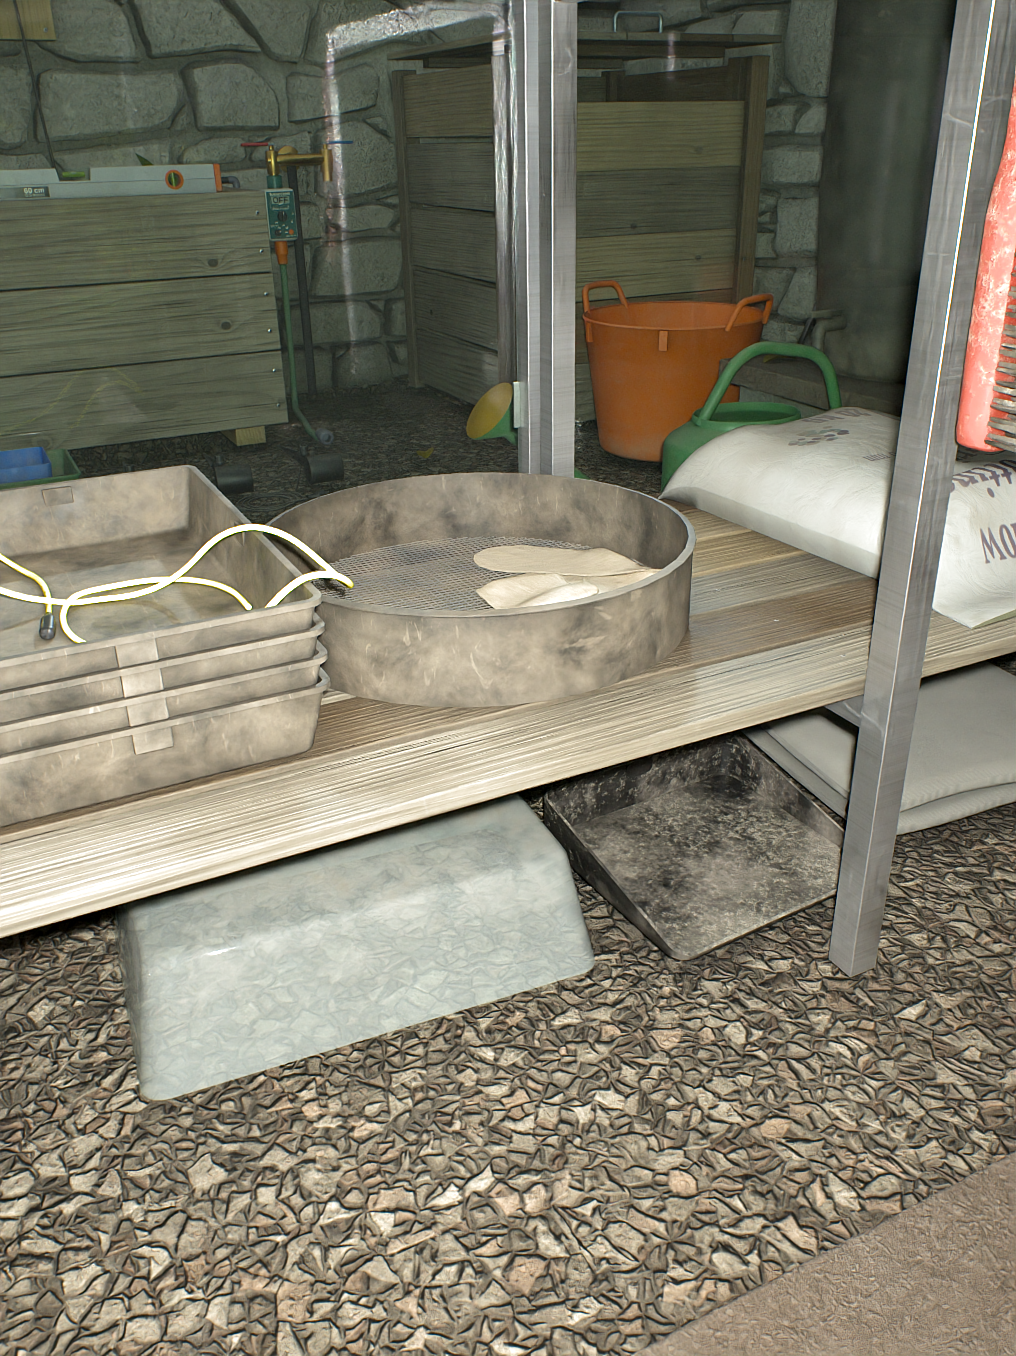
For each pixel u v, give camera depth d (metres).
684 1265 0.737
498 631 0.801
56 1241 0.762
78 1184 0.804
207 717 0.708
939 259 0.712
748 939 1.032
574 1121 0.846
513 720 0.806
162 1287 0.730
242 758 0.744
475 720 0.812
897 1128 0.834
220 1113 0.860
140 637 0.669
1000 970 0.987
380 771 0.745
